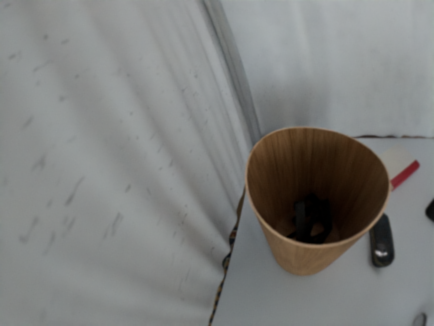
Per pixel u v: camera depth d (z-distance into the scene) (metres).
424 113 0.362
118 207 0.197
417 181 0.353
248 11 0.425
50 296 0.095
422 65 0.250
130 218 0.213
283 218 0.511
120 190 0.197
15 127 0.088
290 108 0.652
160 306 0.234
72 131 0.141
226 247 0.495
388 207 0.378
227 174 0.540
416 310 0.126
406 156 0.410
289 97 0.620
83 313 0.121
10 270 0.066
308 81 0.544
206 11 0.430
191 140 0.357
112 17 0.170
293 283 0.383
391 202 0.380
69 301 0.112
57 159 0.132
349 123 0.590
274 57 0.518
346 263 0.351
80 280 0.132
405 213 0.328
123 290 0.179
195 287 0.343
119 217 0.199
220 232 0.464
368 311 0.228
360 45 0.361
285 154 0.380
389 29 0.256
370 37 0.323
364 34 0.326
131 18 0.197
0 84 0.065
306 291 0.353
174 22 0.297
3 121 0.075
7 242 0.072
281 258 0.324
